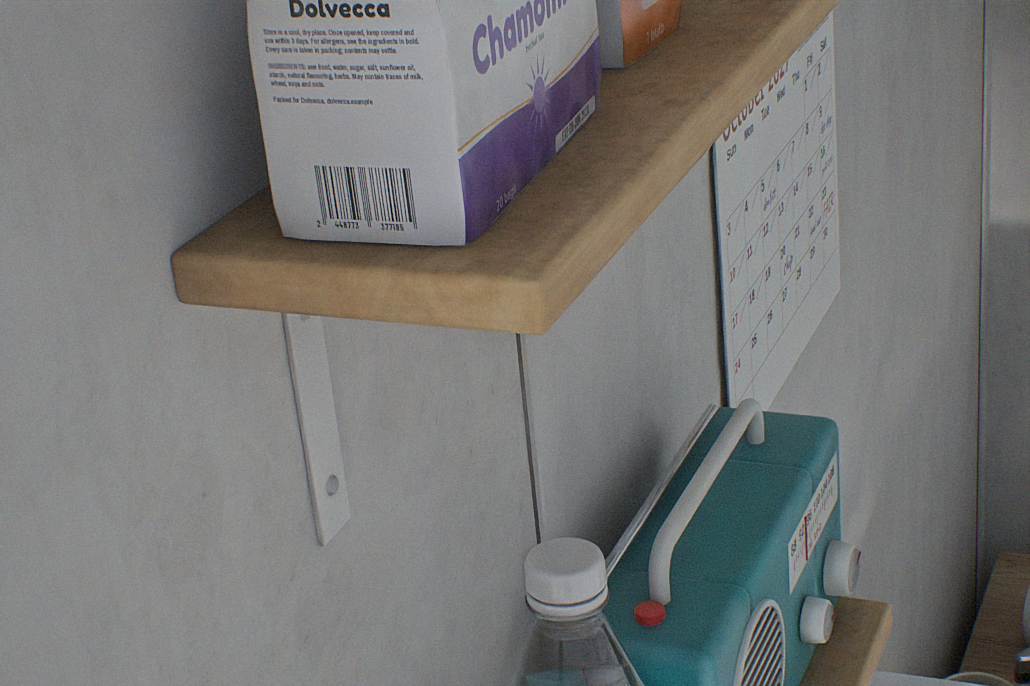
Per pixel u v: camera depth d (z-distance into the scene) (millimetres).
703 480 901
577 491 925
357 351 694
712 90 667
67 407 532
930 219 1739
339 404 684
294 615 666
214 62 587
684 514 874
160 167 564
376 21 527
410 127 537
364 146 545
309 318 652
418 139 538
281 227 570
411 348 736
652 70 696
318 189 557
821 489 981
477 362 797
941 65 1724
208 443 603
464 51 535
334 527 682
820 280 1330
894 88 1540
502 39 562
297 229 567
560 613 732
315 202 560
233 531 622
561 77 615
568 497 914
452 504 786
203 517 604
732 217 1114
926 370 1787
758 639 878
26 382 513
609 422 960
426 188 545
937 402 1859
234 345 613
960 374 1975
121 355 554
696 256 1074
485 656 833
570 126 629
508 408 834
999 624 2047
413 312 544
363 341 698
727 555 891
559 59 612
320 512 672
